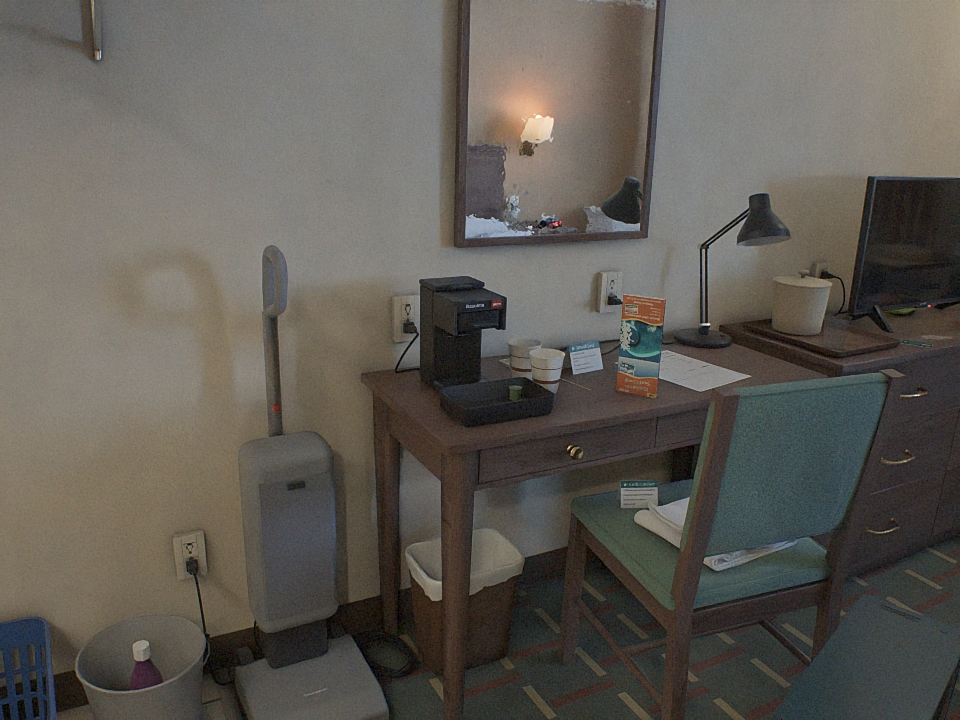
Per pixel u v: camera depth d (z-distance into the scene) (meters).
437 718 1.825
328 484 1.739
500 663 2.024
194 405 1.759
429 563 2.043
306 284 1.806
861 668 1.278
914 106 2.630
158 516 1.788
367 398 1.958
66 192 1.522
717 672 2.002
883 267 2.433
